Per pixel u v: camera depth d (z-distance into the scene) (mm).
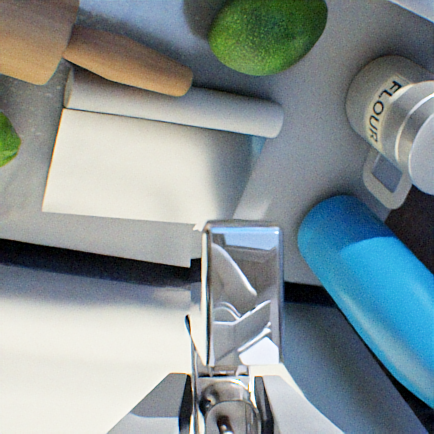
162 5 387
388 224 1864
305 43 387
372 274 450
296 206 526
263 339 97
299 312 576
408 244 1949
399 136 428
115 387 387
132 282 500
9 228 426
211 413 130
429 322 408
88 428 346
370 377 531
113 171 433
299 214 532
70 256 489
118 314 454
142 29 391
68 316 425
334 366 523
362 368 539
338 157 516
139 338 441
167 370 425
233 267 96
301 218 535
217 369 125
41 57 317
